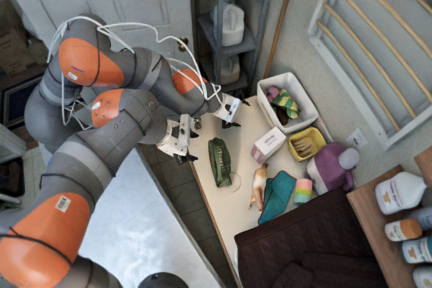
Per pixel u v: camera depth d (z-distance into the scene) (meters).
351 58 0.812
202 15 1.553
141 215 1.091
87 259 0.500
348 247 0.851
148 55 0.729
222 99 0.966
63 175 0.424
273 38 1.308
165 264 1.001
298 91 1.173
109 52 0.639
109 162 0.519
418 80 0.547
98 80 0.634
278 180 1.088
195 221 1.874
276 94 1.128
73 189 0.423
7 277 0.305
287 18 1.111
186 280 0.973
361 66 0.779
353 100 0.859
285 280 0.793
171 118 2.176
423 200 0.667
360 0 0.671
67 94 0.732
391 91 0.688
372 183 0.709
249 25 1.528
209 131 1.197
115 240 1.039
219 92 0.958
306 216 0.902
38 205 0.369
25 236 0.319
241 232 0.909
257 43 1.421
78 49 0.575
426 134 0.607
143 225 1.072
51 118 0.843
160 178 2.018
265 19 1.311
